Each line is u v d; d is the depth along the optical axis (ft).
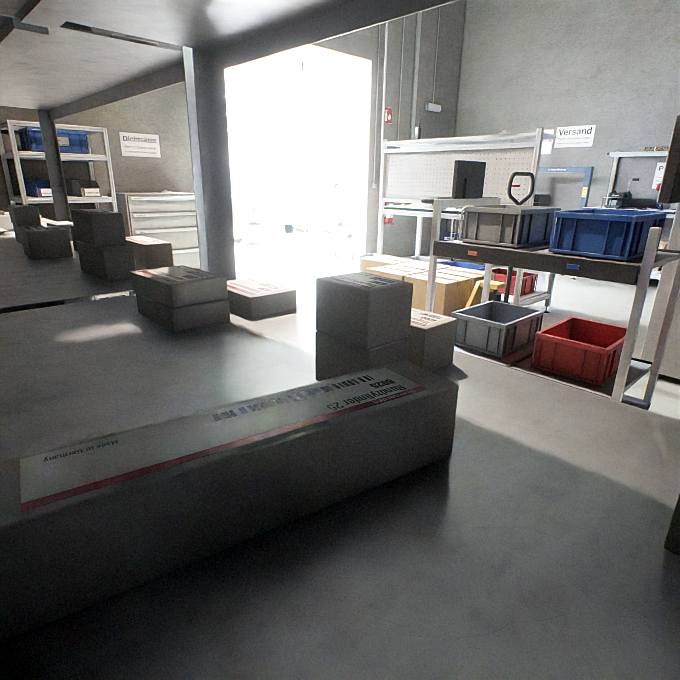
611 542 0.827
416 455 1.006
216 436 0.797
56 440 1.116
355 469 0.913
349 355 1.334
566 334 7.572
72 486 0.662
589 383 6.394
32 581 0.625
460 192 7.608
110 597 0.697
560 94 20.541
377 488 0.962
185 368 1.553
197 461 0.728
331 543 0.814
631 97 18.692
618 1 18.340
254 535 0.817
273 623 0.665
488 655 0.625
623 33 18.440
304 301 15.131
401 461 0.984
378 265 14.053
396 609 0.690
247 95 53.713
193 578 0.738
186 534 0.739
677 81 17.551
